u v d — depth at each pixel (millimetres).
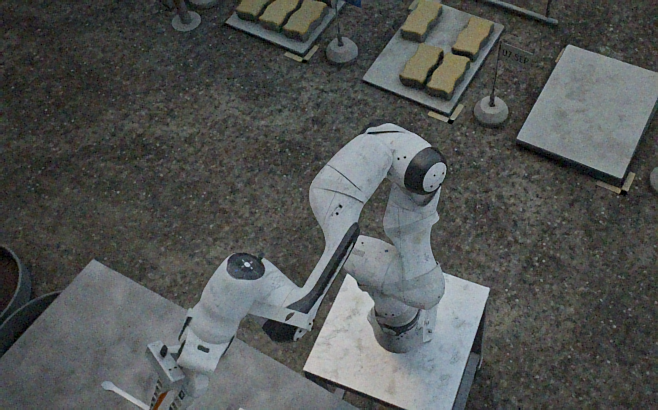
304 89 3338
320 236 2884
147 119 3266
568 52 3330
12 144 3210
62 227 2958
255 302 1358
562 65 3285
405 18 3584
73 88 3386
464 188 2991
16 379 1791
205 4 3648
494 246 2830
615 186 2972
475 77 3342
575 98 3171
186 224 2942
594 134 3054
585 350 2584
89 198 3033
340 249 1391
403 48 3439
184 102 3316
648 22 3500
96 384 1773
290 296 1360
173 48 3516
